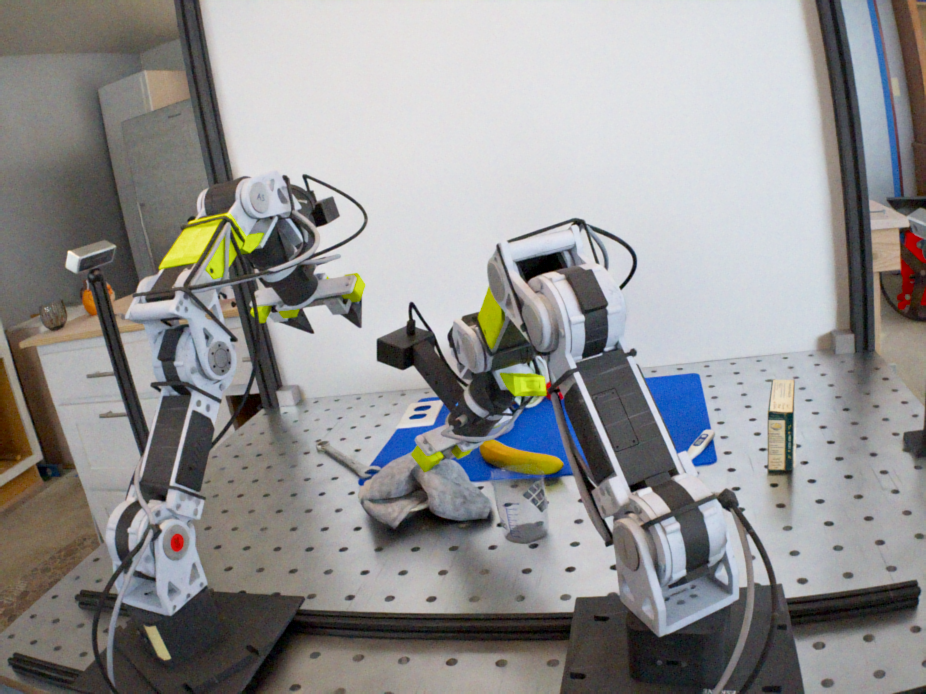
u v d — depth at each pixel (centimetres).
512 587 77.8
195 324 72.0
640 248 130.1
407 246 140.9
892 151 389.4
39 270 408.3
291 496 111.4
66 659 74.3
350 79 133.2
